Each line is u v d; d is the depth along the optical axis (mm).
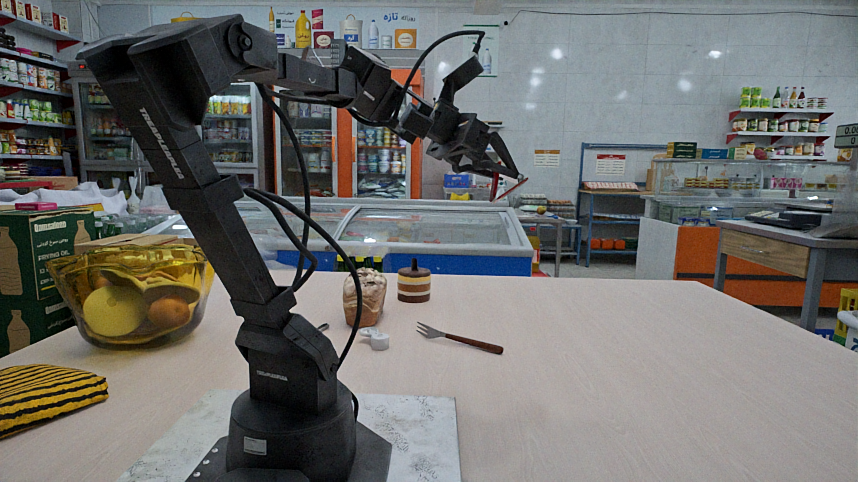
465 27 5562
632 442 597
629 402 699
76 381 664
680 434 617
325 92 503
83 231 2000
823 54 5447
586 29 5513
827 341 971
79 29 5472
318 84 468
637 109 5626
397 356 851
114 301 790
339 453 475
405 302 1185
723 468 548
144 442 576
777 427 639
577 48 5549
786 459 568
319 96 506
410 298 1179
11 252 1770
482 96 5678
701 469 545
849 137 2153
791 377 796
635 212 5814
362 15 5590
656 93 5590
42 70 5002
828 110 5310
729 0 5401
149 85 303
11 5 4712
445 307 1153
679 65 5531
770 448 590
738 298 3615
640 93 5598
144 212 3931
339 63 5100
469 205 2735
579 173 5770
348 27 5618
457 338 913
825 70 5472
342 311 1105
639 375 792
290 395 482
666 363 844
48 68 5368
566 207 5574
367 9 5576
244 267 397
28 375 677
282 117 472
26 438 580
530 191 5828
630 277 4922
